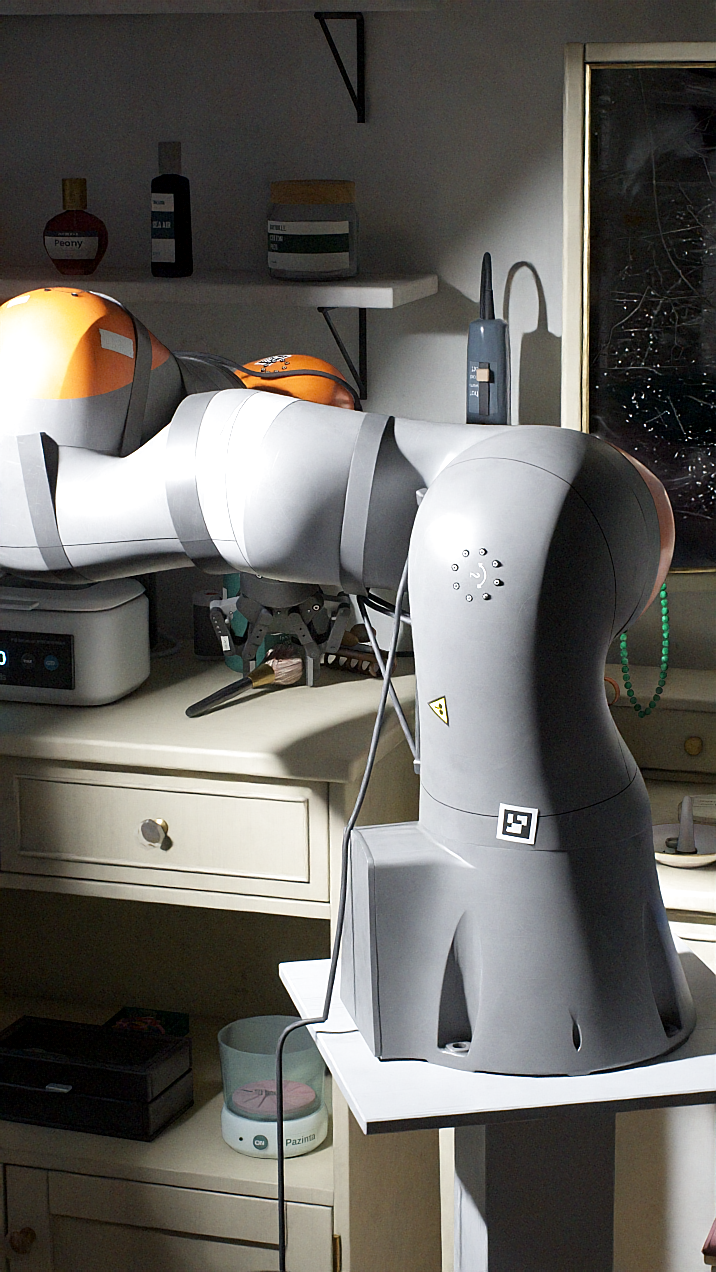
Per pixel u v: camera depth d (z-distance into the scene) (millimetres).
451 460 2019
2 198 2908
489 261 2681
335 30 2757
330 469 2007
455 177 2751
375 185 2778
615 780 1960
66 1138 2674
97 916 3018
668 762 2656
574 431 1988
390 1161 2666
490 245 2754
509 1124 2027
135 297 2717
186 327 2874
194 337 2873
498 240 2750
